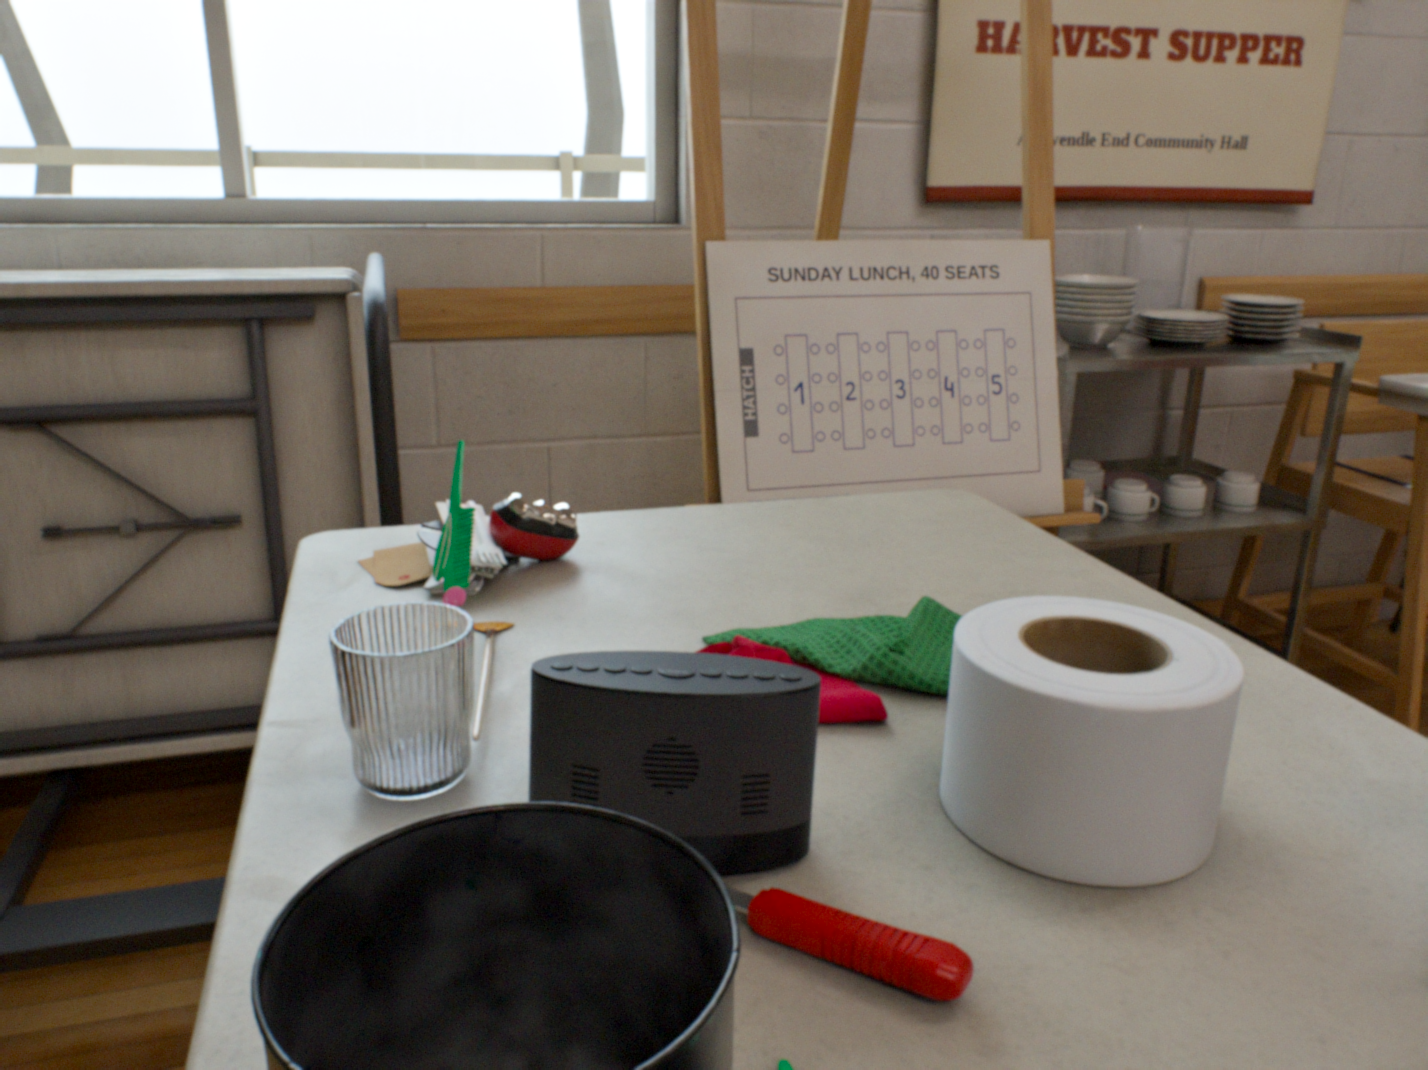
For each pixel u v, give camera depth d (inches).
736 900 21.76
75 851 73.27
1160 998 19.86
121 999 60.32
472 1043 11.92
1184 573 106.01
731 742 22.21
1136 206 92.89
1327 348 81.08
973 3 82.76
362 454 70.25
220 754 85.59
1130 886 22.90
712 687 22.34
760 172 83.50
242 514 70.29
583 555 42.38
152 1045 57.20
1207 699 22.03
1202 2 87.52
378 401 51.26
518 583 39.42
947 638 33.83
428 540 39.98
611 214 83.77
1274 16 89.50
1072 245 92.37
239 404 68.15
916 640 32.47
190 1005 59.95
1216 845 24.44
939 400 66.58
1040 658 23.64
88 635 68.53
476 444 83.87
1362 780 27.17
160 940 55.61
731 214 83.87
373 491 70.84
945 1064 18.33
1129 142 89.55
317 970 10.15
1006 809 23.40
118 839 74.64
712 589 39.08
